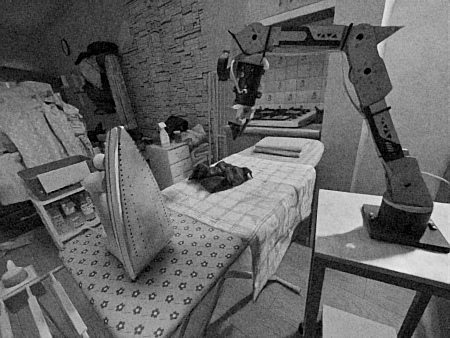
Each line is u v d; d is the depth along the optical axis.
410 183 0.441
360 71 0.402
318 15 1.319
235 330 1.102
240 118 0.537
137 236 0.371
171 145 2.132
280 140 1.025
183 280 0.383
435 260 0.419
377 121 0.423
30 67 7.819
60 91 9.536
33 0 3.158
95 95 3.268
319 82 1.619
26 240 1.981
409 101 1.345
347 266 0.451
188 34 2.224
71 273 0.432
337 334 0.766
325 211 0.606
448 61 1.182
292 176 0.743
